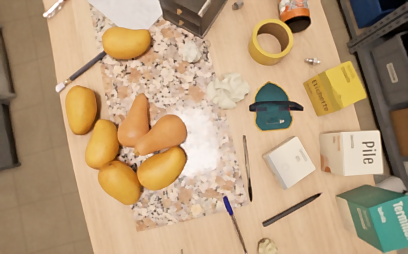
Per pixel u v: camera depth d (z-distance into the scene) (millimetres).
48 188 1354
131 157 470
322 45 490
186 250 459
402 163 1263
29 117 1385
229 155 471
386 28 1118
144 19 491
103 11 493
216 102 474
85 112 425
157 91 480
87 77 485
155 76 482
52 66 1409
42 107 1390
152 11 492
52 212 1343
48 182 1356
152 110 477
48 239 1331
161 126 407
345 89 411
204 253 459
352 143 389
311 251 458
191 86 480
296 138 445
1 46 1402
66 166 1363
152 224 461
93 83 484
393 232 364
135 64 484
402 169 1260
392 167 1296
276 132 476
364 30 1320
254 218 464
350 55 1411
